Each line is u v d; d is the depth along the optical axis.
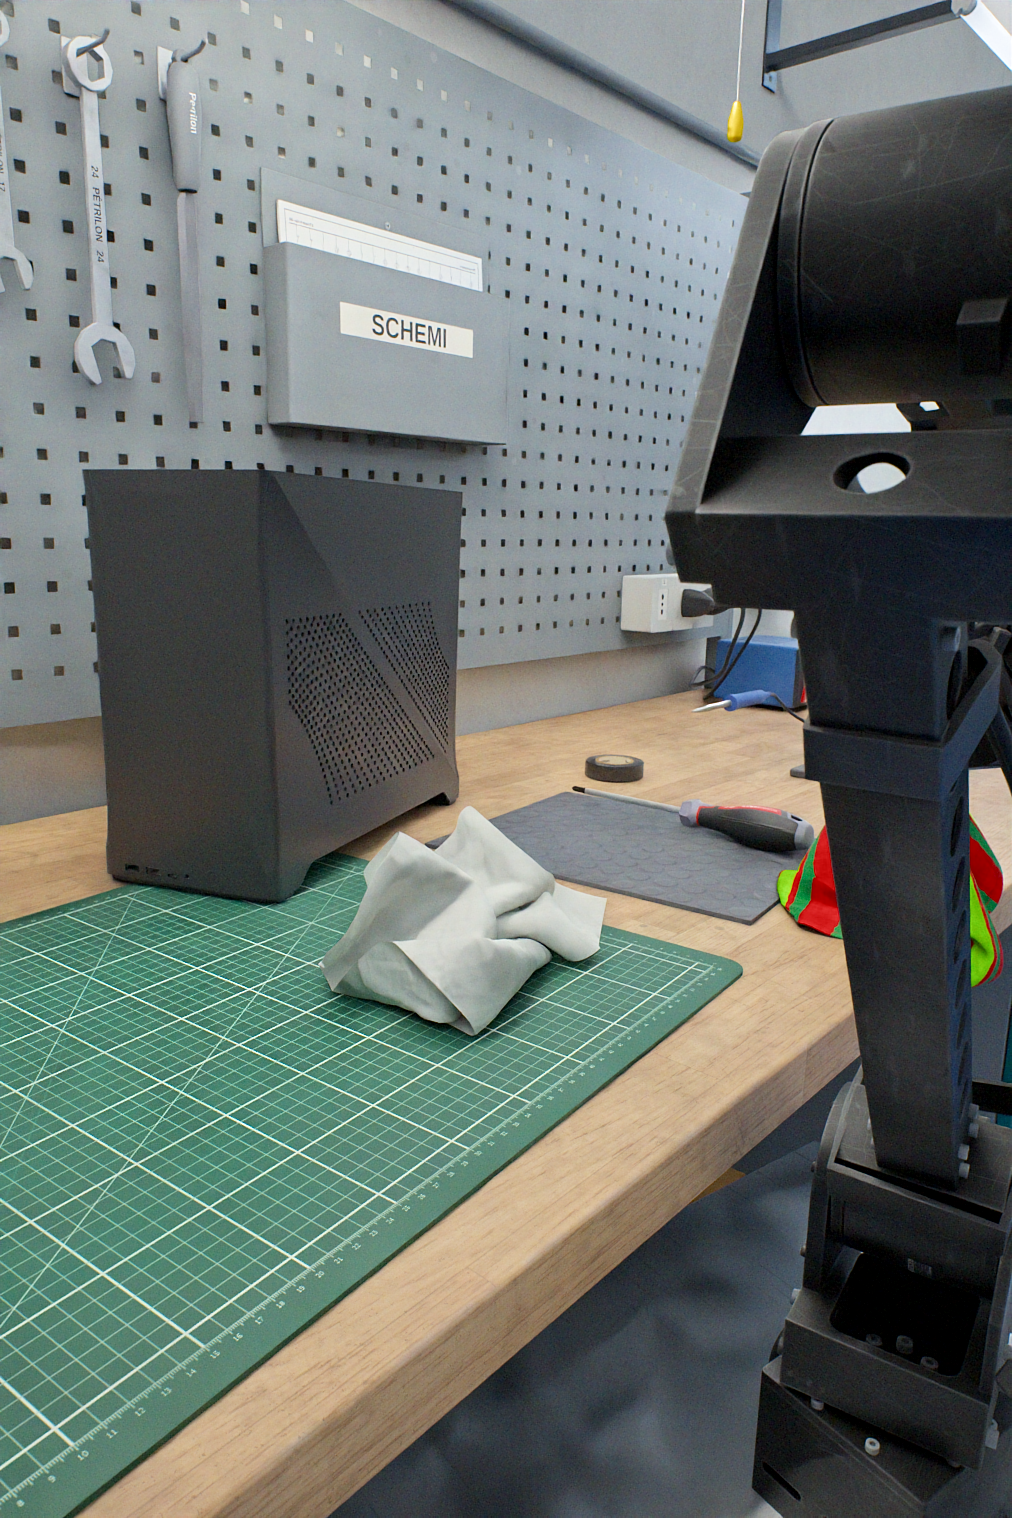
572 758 1.307
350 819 0.872
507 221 1.284
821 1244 0.469
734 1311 0.605
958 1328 0.486
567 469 1.447
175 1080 0.537
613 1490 0.492
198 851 0.790
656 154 1.480
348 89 1.083
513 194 1.284
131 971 0.664
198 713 0.767
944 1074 0.365
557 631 1.489
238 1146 0.481
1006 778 0.311
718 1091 0.542
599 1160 0.481
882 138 0.244
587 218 1.393
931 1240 0.443
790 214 0.252
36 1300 0.385
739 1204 0.701
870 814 0.284
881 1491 0.431
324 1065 0.554
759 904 0.801
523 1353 0.572
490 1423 0.527
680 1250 0.656
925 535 0.215
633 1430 0.524
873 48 2.049
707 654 1.886
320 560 0.790
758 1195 0.711
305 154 1.058
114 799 0.810
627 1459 0.508
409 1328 0.378
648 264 1.508
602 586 1.552
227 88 0.984
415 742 0.983
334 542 0.806
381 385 1.129
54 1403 0.340
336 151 1.085
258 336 1.052
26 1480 0.313
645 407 1.559
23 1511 0.303
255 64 1.001
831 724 0.266
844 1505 0.449
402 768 0.958
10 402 0.885
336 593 0.819
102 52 0.868
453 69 1.182
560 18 1.398
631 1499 0.487
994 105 0.234
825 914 0.785
